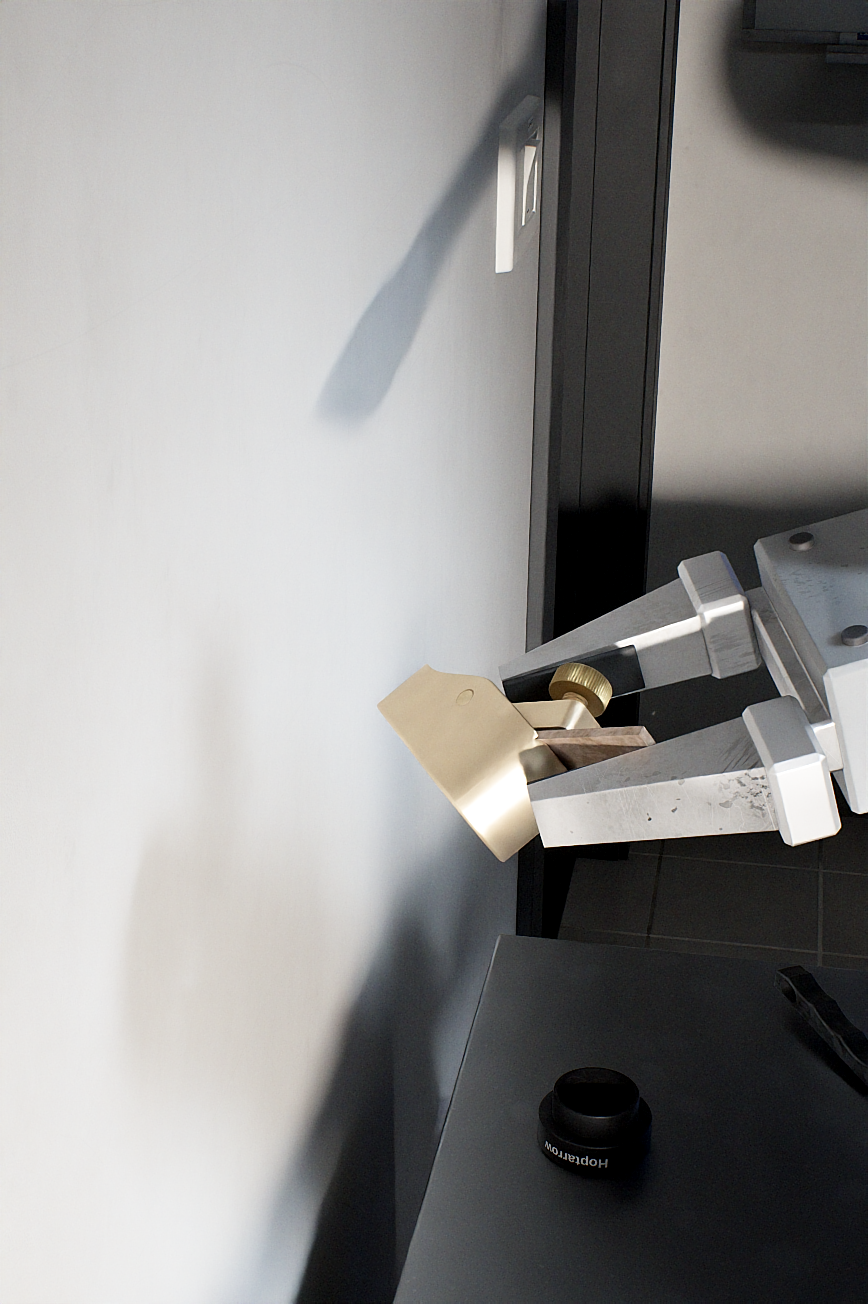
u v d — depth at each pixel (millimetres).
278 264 652
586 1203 779
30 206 436
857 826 2823
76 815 499
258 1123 723
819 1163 803
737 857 2738
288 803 729
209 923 633
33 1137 487
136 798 547
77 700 492
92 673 502
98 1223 544
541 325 1342
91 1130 531
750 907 2617
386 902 950
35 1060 483
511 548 1309
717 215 2575
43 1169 496
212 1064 651
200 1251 655
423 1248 754
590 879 2678
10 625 444
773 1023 893
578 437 2496
